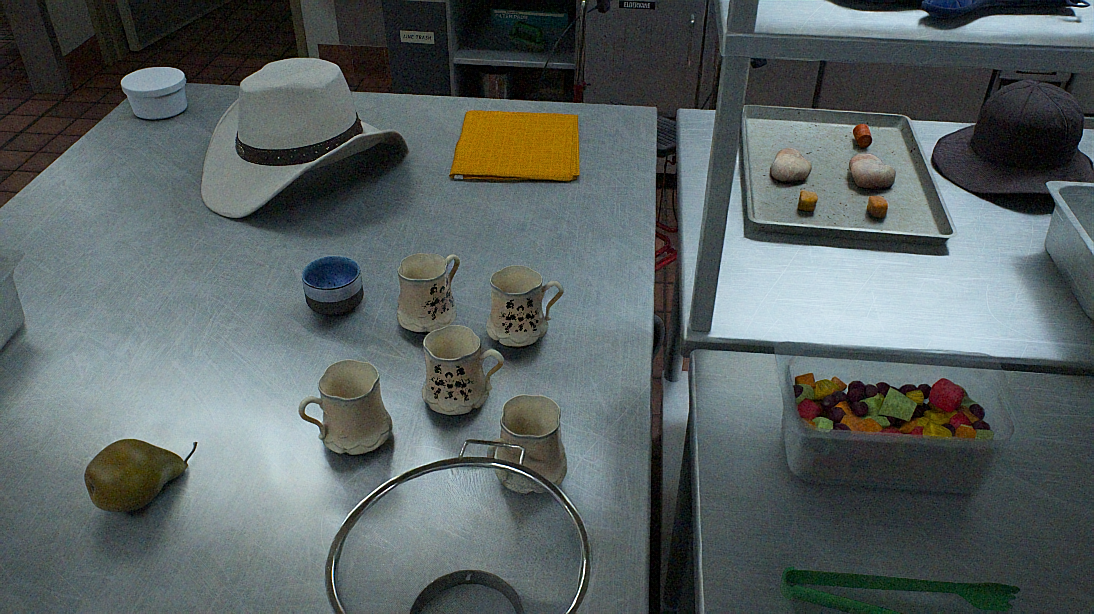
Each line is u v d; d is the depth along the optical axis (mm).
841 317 1306
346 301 1274
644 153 1706
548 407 1029
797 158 1616
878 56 1017
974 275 1394
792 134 1772
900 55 1013
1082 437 1117
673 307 2088
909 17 1062
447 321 1254
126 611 907
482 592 929
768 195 1581
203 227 1482
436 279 1211
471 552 936
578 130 1781
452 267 1398
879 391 1087
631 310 1314
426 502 1024
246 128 1495
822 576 931
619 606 918
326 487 1040
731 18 1011
